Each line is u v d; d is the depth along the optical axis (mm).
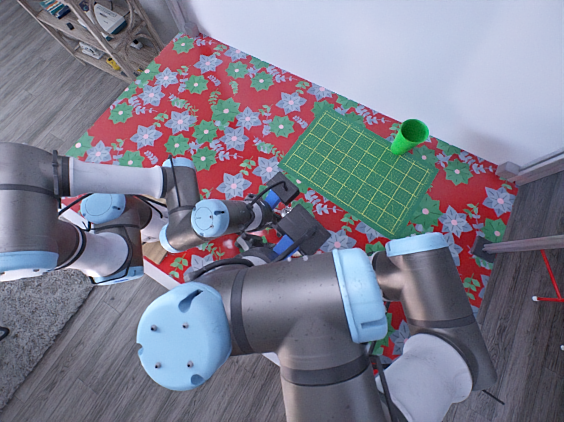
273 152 755
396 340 592
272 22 705
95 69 1964
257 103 811
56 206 307
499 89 542
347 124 775
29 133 1795
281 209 699
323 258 154
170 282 649
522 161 669
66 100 1878
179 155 760
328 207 697
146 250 662
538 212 1524
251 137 773
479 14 450
